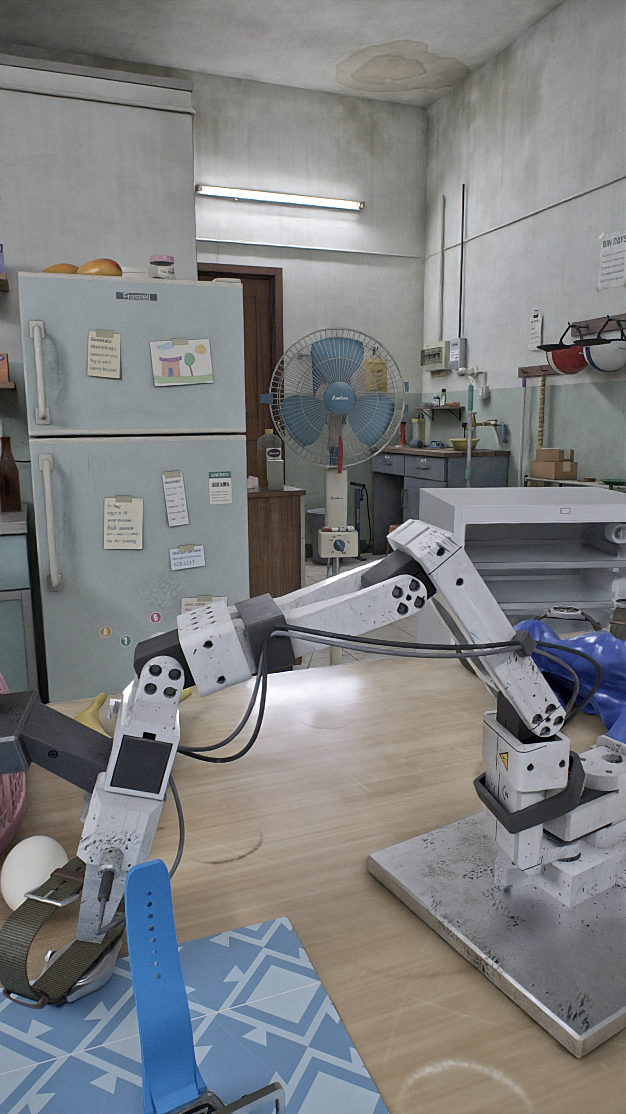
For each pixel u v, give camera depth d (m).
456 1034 0.369
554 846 0.454
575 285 4.013
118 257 2.328
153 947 0.319
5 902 0.473
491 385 4.816
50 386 1.727
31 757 0.372
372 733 0.726
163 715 0.366
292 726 0.744
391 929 0.447
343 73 4.748
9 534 1.896
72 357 1.734
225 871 0.506
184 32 4.218
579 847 0.460
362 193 5.234
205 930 0.447
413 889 0.464
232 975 0.409
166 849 0.532
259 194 4.906
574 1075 0.345
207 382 1.854
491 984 0.402
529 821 0.427
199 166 4.810
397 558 0.408
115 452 1.806
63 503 1.783
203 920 0.456
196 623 0.388
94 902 0.381
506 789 0.441
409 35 4.271
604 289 3.814
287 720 0.759
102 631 1.870
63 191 2.239
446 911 0.443
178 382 1.827
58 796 0.608
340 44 4.373
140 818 0.366
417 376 5.636
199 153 4.796
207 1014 0.382
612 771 0.463
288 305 5.183
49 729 0.379
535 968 0.396
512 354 4.583
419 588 0.387
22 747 0.364
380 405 2.326
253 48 4.413
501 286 4.637
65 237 2.263
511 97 4.401
